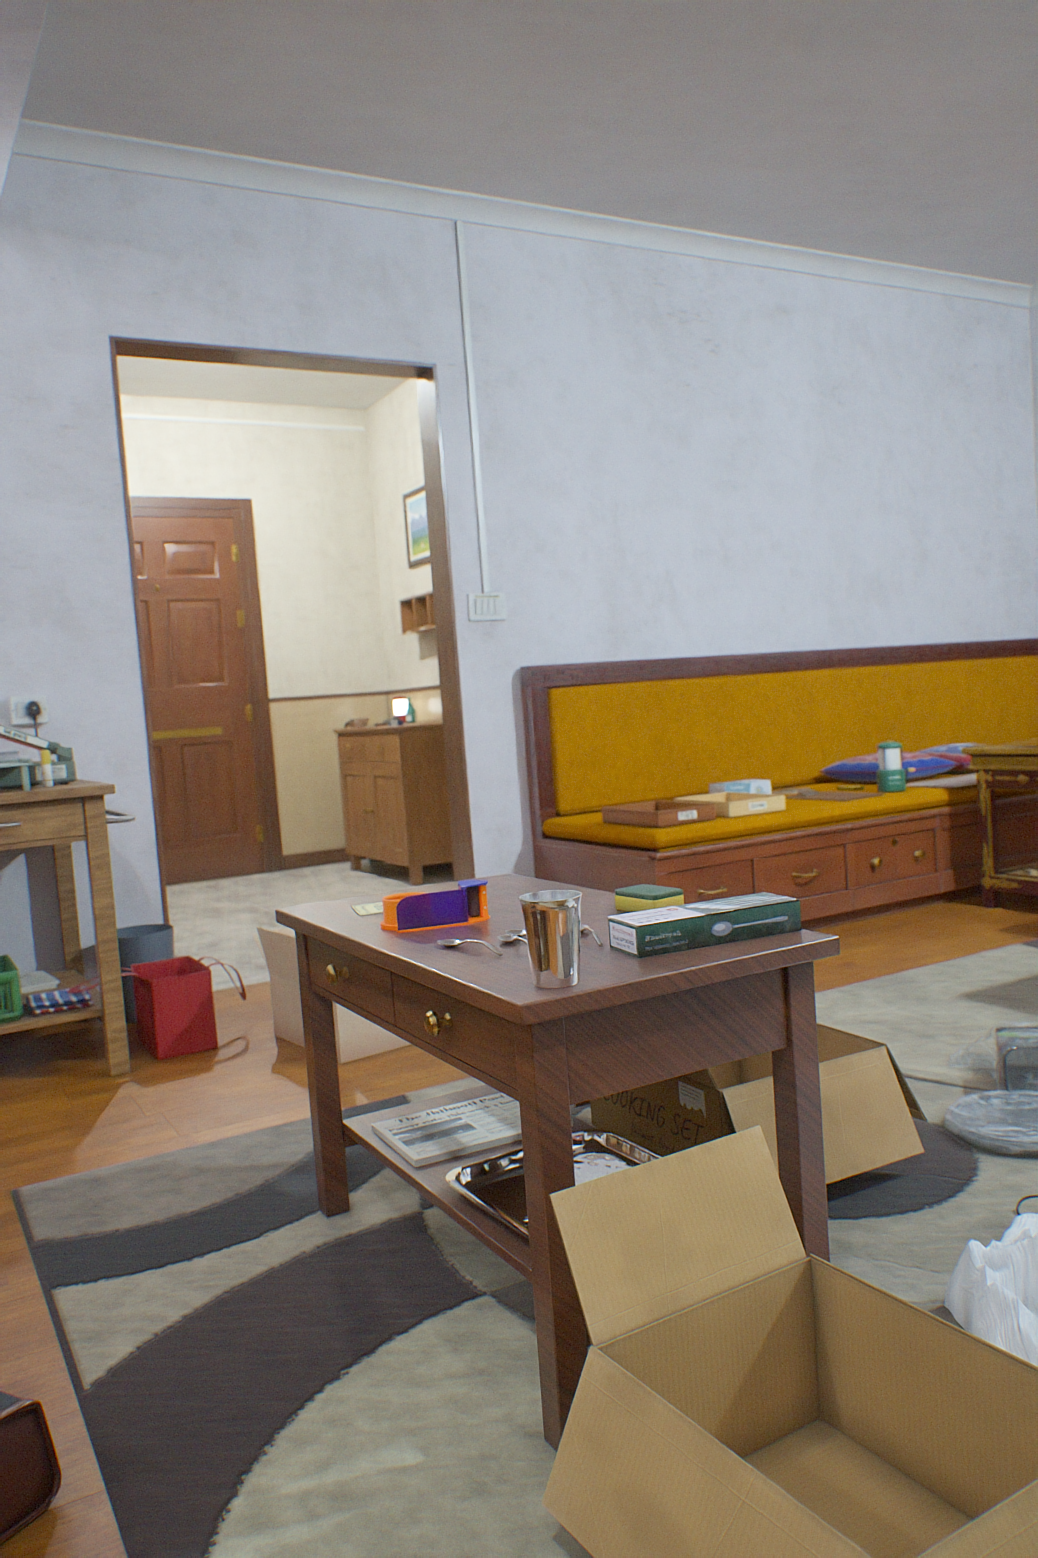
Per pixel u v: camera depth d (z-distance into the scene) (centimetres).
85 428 369.3
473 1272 182.9
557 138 388.2
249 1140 247.9
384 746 608.8
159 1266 192.7
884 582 540.1
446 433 430.3
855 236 493.2
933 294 551.5
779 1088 155.2
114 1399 155.2
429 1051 161.2
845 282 524.3
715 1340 131.1
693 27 329.0
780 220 470.4
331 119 365.2
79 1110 278.4
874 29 336.8
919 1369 125.6
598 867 409.9
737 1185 138.6
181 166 379.4
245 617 680.9
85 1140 257.5
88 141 363.3
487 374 438.0
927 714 539.7
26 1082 304.3
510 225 439.7
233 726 678.9
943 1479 124.2
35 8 253.9
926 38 343.5
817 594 520.3
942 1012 304.4
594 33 328.4
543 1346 137.8
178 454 661.4
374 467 710.9
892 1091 209.1
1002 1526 94.4
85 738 371.4
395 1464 137.6
